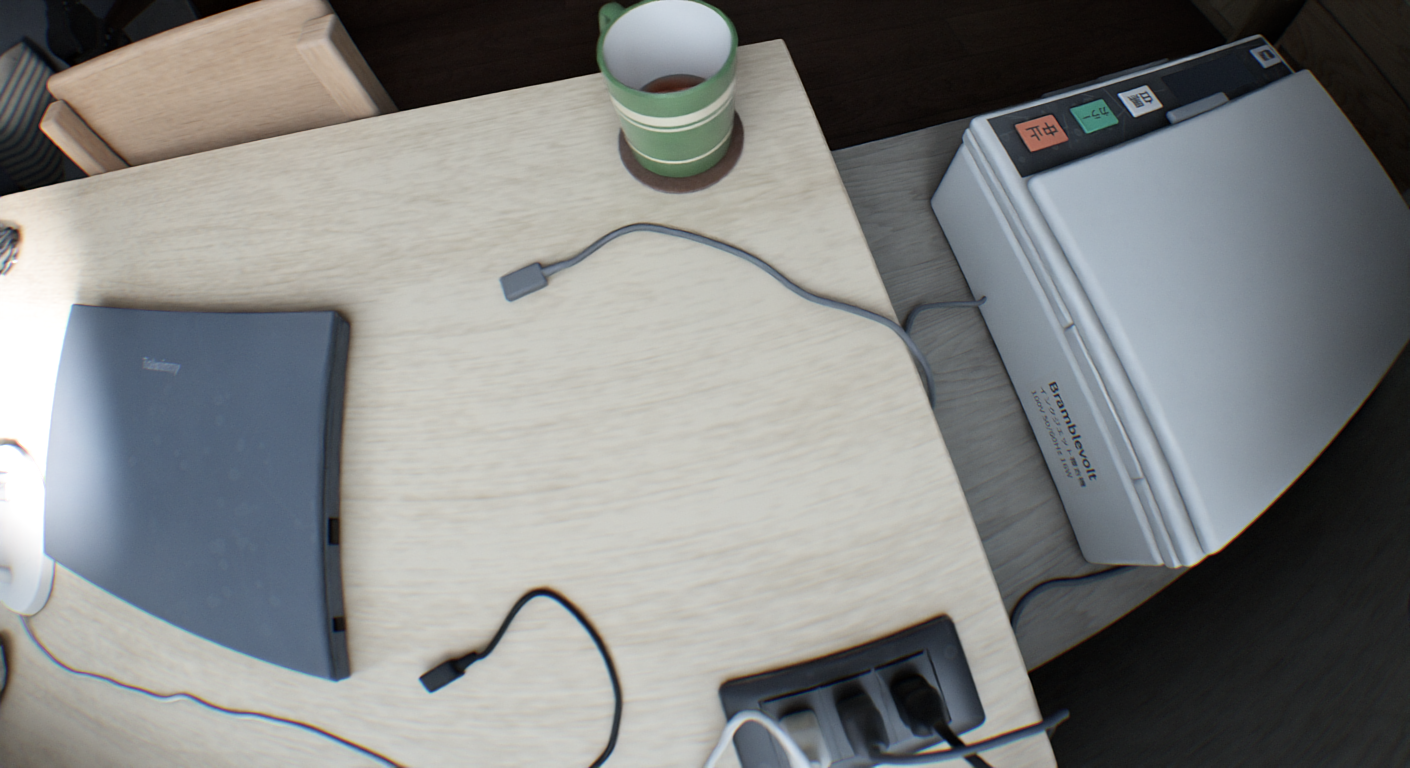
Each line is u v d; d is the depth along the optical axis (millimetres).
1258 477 187
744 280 324
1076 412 290
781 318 308
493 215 350
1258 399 217
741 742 150
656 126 315
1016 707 151
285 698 123
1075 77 1376
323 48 357
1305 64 1265
